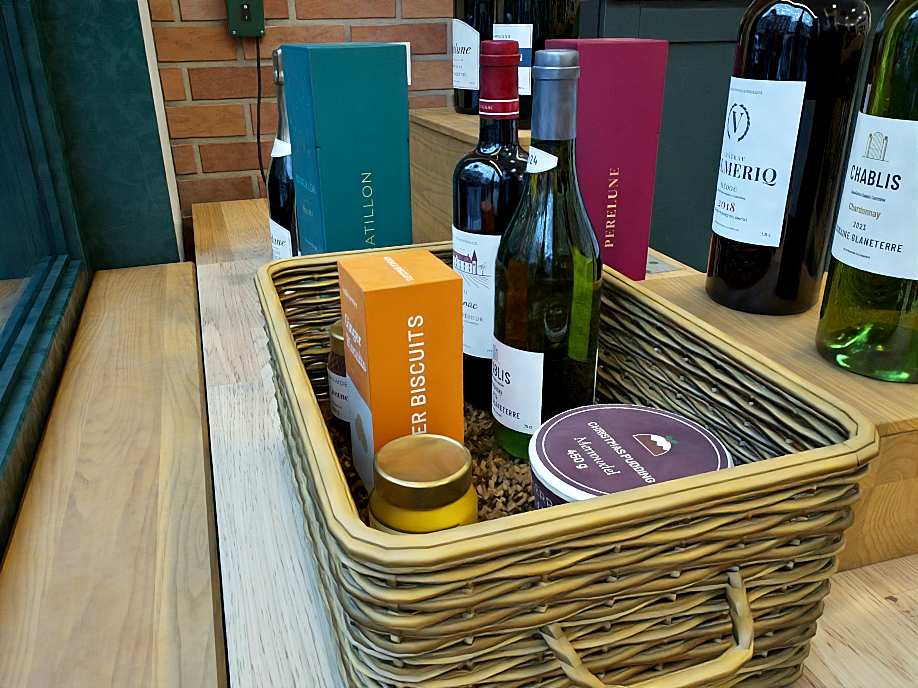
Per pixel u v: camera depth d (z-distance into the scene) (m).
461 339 0.502
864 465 0.374
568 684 0.363
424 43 1.654
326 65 0.700
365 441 0.530
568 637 0.348
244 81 1.566
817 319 0.643
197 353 0.887
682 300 0.689
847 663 0.455
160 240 1.201
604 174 0.798
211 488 0.639
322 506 0.330
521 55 0.970
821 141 0.590
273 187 1.056
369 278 0.483
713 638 0.392
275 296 0.565
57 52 1.061
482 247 0.607
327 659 0.462
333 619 0.433
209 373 0.836
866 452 0.362
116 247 1.183
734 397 0.477
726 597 0.379
